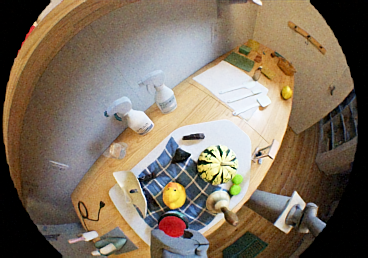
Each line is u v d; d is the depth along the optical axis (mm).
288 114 347
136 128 358
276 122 348
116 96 324
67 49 96
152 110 477
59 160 212
